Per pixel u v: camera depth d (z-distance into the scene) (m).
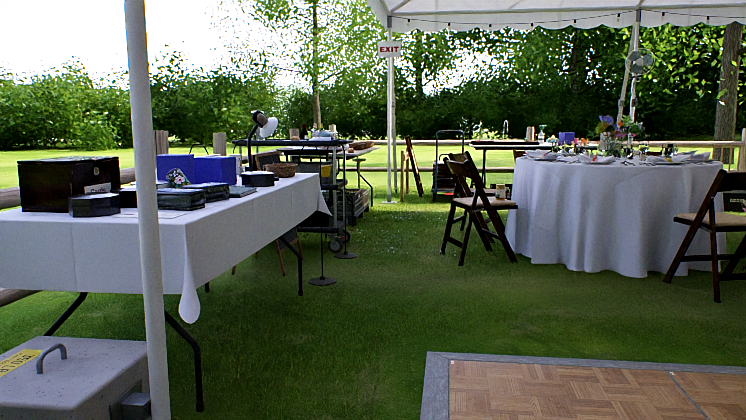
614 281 3.794
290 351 2.631
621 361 2.510
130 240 1.804
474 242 5.047
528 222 4.419
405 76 32.686
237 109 25.150
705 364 2.486
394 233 5.468
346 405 2.130
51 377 1.557
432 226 5.781
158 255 1.534
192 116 26.066
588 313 3.156
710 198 3.336
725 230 3.366
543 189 4.188
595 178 3.935
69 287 1.859
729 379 2.315
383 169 8.936
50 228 1.833
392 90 7.775
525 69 28.902
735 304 3.307
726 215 3.614
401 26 7.285
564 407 2.089
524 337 2.803
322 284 3.707
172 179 2.303
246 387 2.238
